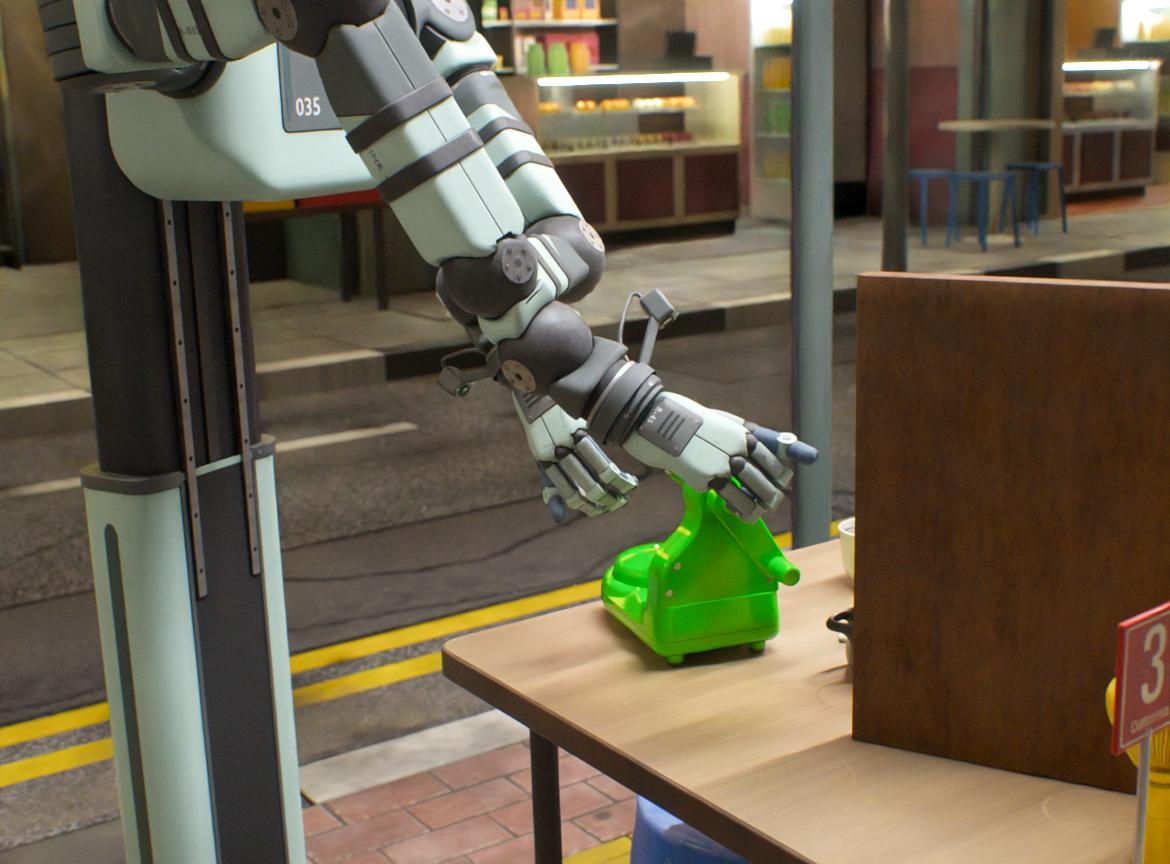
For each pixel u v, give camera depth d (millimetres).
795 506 2991
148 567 1548
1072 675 1023
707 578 1253
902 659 1084
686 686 1227
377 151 1058
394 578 3881
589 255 1536
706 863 1578
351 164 1457
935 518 1048
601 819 2605
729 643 1271
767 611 1277
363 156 1072
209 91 1329
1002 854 949
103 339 1517
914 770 1067
